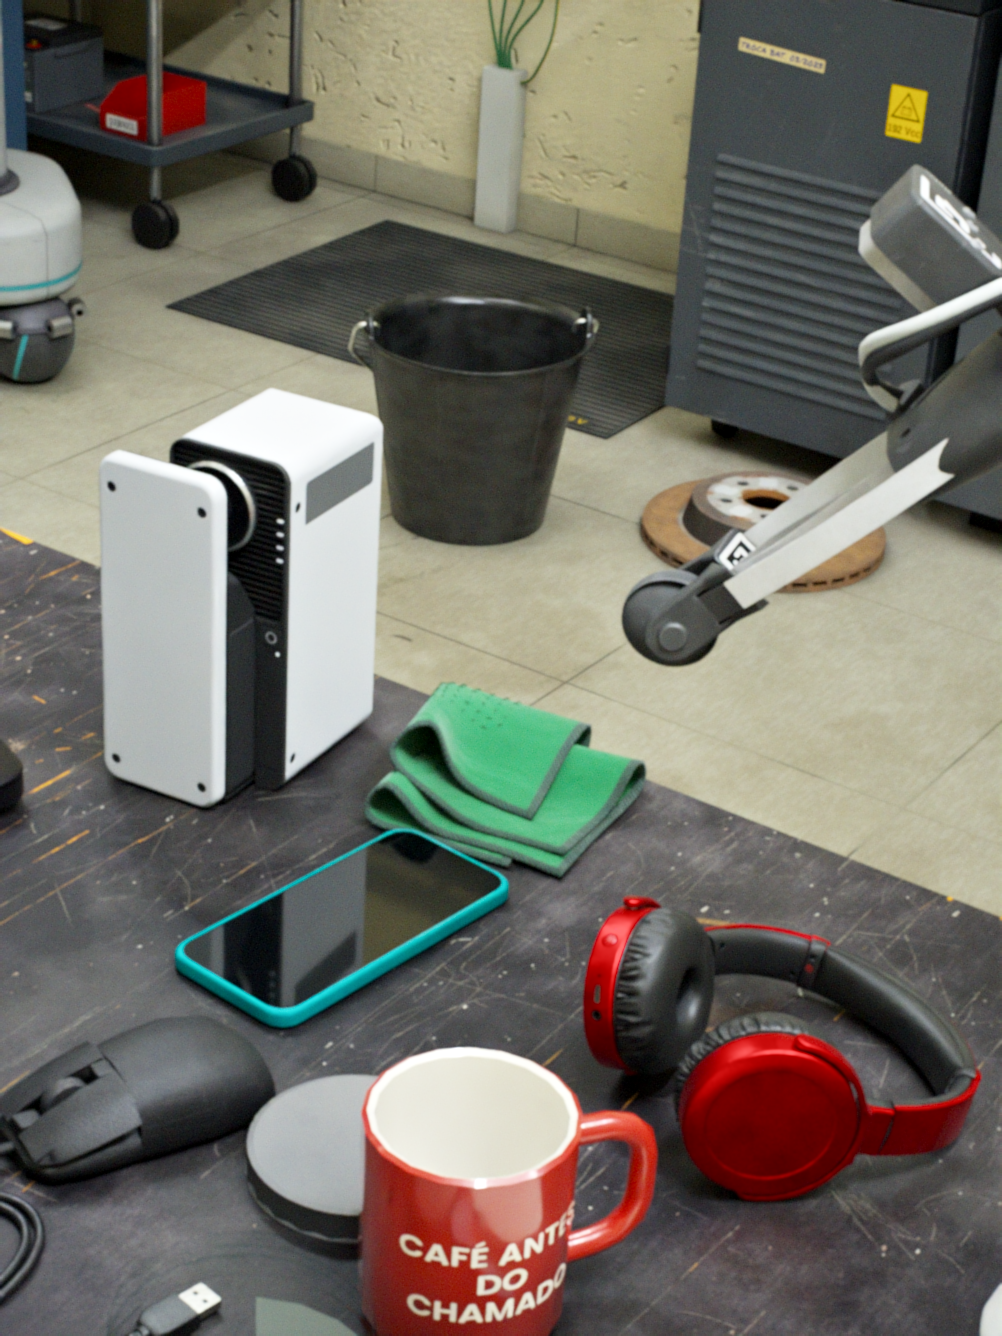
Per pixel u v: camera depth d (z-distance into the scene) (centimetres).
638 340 401.9
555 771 125.9
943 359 338.3
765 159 337.1
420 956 114.1
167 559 118.7
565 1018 110.5
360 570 127.0
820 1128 98.5
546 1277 89.7
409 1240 87.8
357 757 129.8
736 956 110.8
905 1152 101.0
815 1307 94.9
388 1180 87.4
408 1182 86.6
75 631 140.5
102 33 449.7
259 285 415.0
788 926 118.1
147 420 362.4
